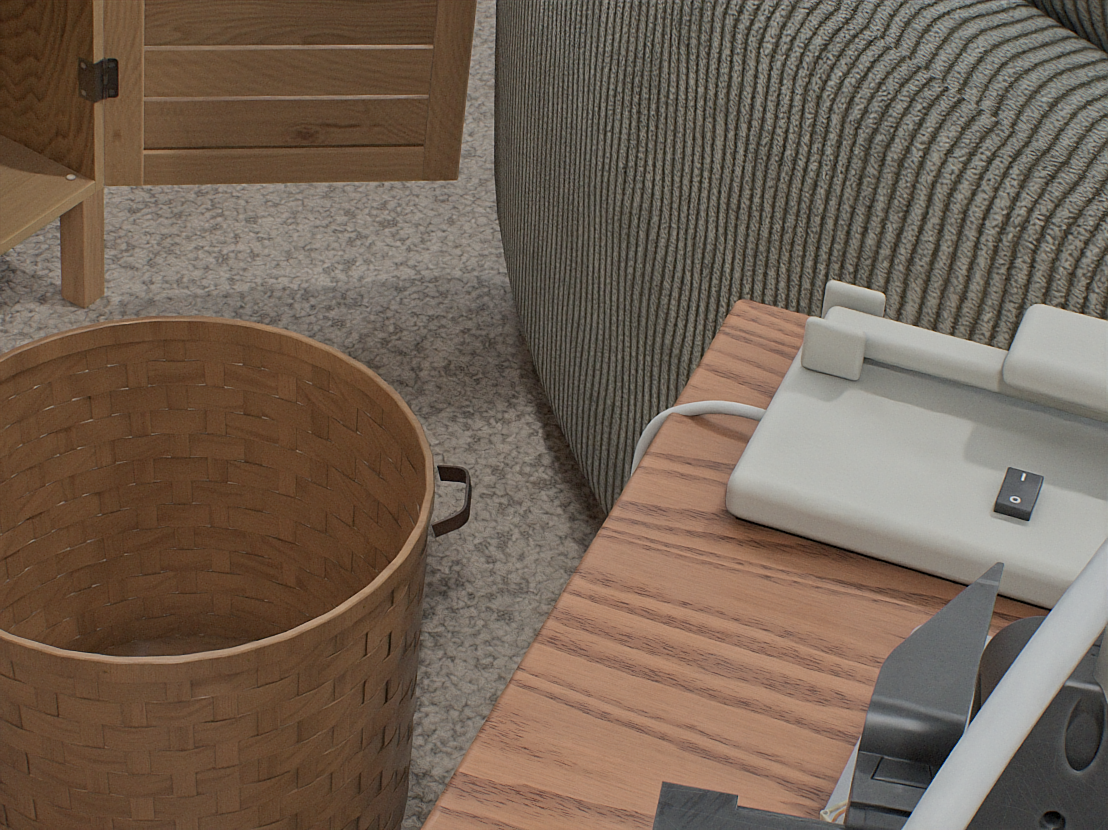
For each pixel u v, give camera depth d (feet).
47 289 7.415
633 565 2.940
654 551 2.963
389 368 7.183
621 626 2.853
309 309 7.401
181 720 4.857
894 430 3.061
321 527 5.903
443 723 6.027
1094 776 1.191
